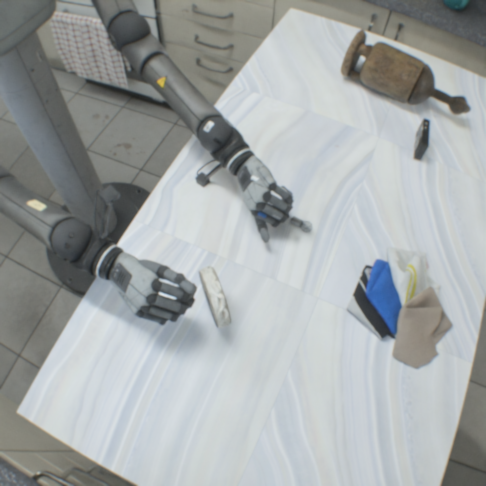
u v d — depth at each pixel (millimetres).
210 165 853
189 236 777
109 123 1973
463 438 1379
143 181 1819
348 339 701
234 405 646
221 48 1496
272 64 1011
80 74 1871
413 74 870
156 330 695
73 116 1993
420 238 798
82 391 642
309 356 686
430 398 659
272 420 637
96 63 1770
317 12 1240
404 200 837
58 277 1548
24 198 650
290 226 796
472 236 806
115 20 758
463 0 996
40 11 713
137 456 602
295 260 764
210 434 624
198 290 730
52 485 656
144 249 761
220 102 939
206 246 769
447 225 815
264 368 674
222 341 692
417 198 841
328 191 836
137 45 768
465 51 1123
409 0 1064
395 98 941
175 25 1522
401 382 670
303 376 671
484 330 1571
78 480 782
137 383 653
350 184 847
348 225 803
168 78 761
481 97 1012
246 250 769
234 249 769
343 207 821
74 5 1560
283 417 640
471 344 703
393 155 891
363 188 844
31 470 670
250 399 651
